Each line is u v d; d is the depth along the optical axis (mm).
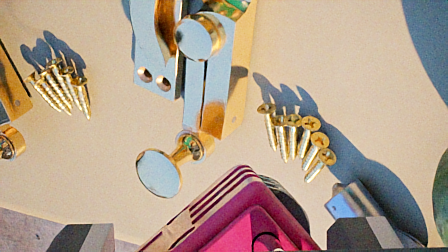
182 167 475
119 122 483
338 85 412
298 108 427
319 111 422
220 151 459
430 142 401
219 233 184
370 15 391
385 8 386
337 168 430
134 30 437
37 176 530
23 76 503
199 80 426
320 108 421
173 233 201
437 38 381
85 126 496
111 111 483
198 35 409
